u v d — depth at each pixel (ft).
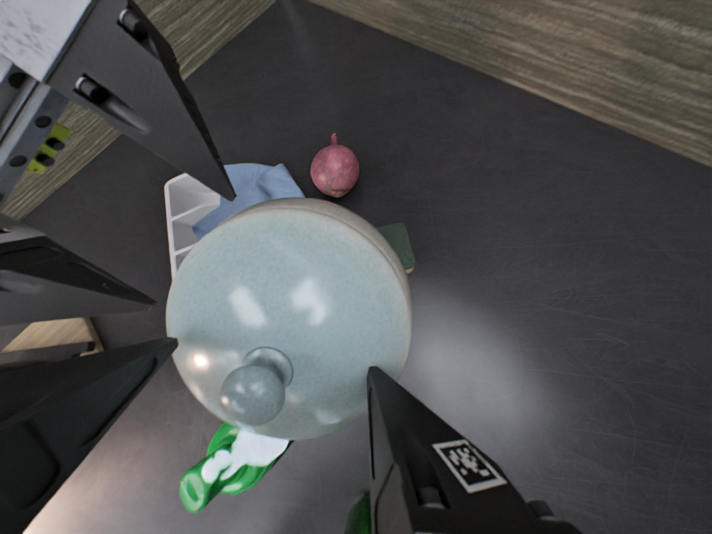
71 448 0.212
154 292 1.213
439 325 0.913
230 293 0.318
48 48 0.232
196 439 0.959
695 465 0.677
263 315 0.308
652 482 0.683
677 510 0.658
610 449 0.720
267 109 1.458
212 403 0.362
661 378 0.745
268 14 1.762
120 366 0.253
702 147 0.878
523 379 0.812
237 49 1.706
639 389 0.748
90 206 1.504
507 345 0.851
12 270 0.301
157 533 0.886
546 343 0.830
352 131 1.279
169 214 1.085
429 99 1.244
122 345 1.156
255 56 1.640
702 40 0.719
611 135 1.004
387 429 0.225
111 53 0.253
